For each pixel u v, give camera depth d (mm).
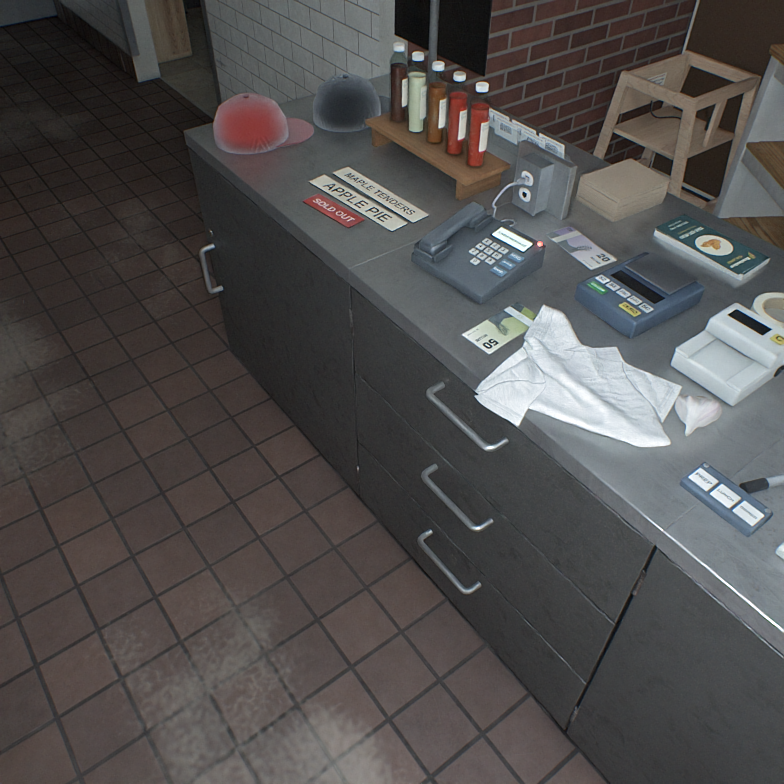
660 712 1214
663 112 2980
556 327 1310
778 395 1201
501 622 1589
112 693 1735
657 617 1105
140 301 2846
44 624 1862
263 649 1817
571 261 1480
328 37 2520
